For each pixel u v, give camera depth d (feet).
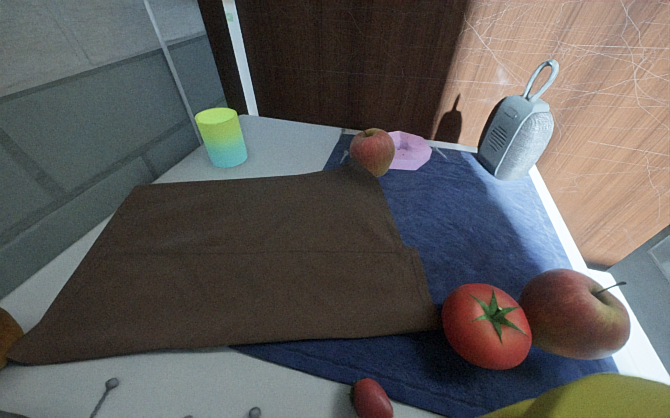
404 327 0.667
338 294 0.753
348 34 1.553
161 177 1.185
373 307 0.711
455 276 0.812
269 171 1.227
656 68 1.256
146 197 1.076
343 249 0.873
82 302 0.740
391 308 0.704
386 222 0.973
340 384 0.611
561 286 0.577
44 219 1.024
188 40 1.513
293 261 0.836
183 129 1.595
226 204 1.051
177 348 0.639
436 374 0.617
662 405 0.210
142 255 0.861
